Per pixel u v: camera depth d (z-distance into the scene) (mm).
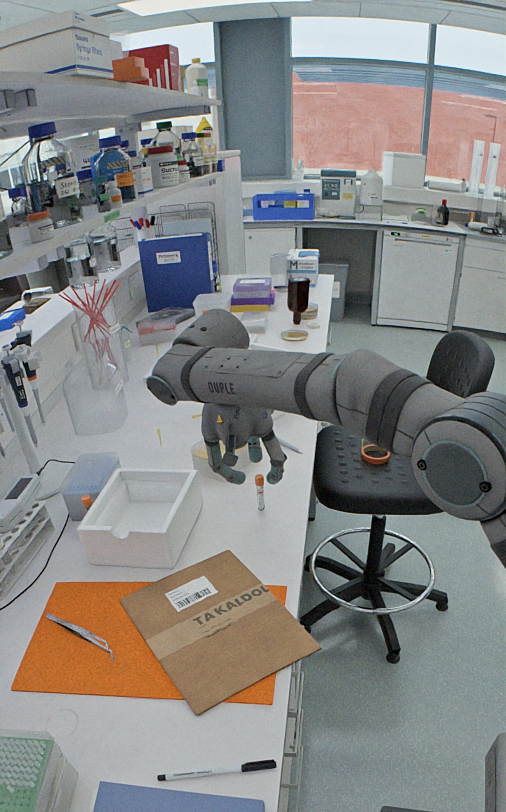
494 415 401
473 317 3592
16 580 927
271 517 1003
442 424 410
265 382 513
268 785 716
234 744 748
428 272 3322
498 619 2055
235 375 534
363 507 1450
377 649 1973
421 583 2153
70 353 1335
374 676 1910
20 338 856
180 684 792
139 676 806
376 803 1662
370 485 1452
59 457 1157
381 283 3452
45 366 1222
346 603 1836
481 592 2131
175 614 865
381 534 1782
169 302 1713
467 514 457
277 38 2227
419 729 1797
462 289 3398
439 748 1759
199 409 1252
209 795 675
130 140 1308
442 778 1703
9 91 414
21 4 1012
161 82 822
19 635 859
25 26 365
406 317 3684
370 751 1756
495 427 394
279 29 2149
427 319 3675
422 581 2159
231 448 750
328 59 2362
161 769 728
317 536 2303
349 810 1651
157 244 1503
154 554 899
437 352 1376
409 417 441
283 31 2166
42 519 988
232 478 899
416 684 1892
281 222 3055
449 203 3203
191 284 1648
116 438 1189
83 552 964
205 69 1008
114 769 728
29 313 1902
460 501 446
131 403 1291
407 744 1768
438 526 2349
